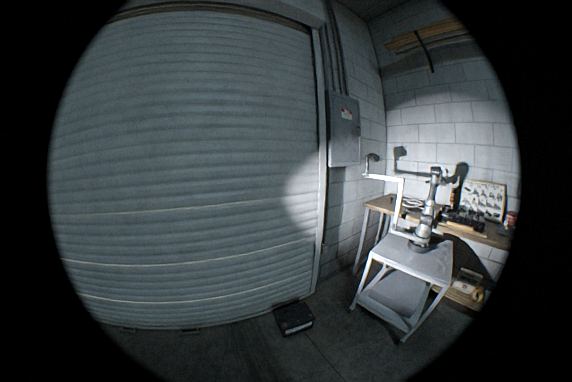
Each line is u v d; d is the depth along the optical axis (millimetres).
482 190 513
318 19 690
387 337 532
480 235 336
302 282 1073
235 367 426
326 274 1316
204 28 542
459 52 428
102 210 420
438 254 551
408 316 514
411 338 428
